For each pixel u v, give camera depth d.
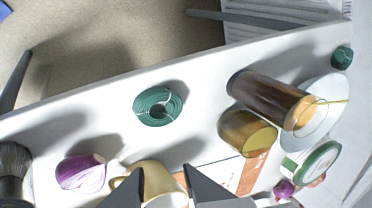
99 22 0.899
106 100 0.308
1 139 0.263
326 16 0.567
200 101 0.383
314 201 1.149
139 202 0.133
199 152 0.452
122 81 0.305
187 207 0.544
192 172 0.153
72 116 0.297
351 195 0.827
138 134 0.363
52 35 0.839
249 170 0.575
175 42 1.104
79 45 0.913
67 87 0.983
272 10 0.730
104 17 0.897
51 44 0.856
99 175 0.308
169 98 0.322
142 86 0.322
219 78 0.375
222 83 0.384
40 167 0.312
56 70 0.922
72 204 0.379
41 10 0.764
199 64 0.344
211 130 0.433
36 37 0.812
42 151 0.301
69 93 0.290
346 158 0.845
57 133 0.299
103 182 0.308
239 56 0.369
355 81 0.681
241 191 0.624
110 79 0.310
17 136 0.273
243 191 0.630
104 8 0.876
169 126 0.382
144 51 1.060
